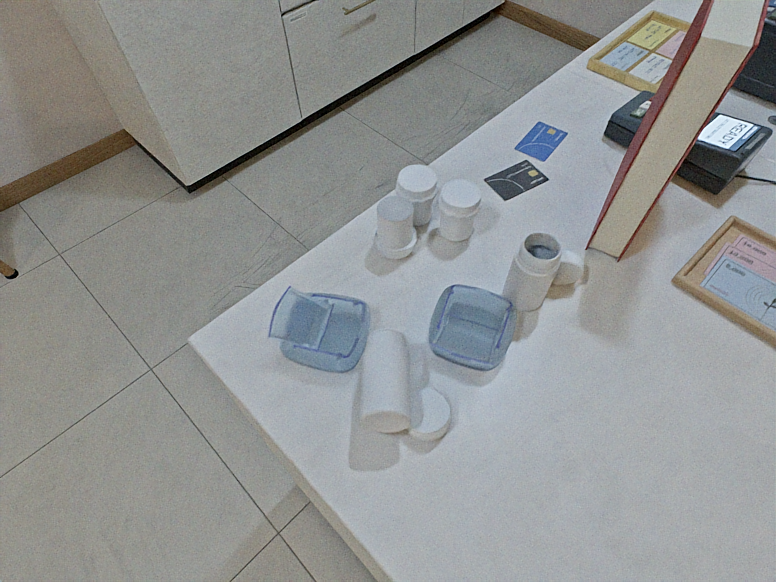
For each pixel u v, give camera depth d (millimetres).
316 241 1650
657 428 511
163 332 1453
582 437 506
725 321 584
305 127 1999
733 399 529
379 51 1960
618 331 577
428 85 2159
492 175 730
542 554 446
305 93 1809
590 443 503
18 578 1101
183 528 1151
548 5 2293
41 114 1655
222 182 1818
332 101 1960
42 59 1568
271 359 561
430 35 2130
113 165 1875
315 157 1894
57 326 1469
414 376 547
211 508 1174
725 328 578
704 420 516
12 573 1106
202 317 1481
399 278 625
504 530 457
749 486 479
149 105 1421
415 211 647
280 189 1795
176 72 1416
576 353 561
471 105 2073
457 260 640
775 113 806
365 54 1914
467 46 2335
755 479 482
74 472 1227
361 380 494
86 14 1307
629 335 574
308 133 1977
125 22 1249
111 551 1126
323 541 1131
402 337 516
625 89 851
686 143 483
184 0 1319
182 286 1548
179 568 1105
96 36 1367
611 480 482
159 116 1457
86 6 1263
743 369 548
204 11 1373
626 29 962
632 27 932
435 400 504
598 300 602
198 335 580
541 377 545
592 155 755
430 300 605
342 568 1100
